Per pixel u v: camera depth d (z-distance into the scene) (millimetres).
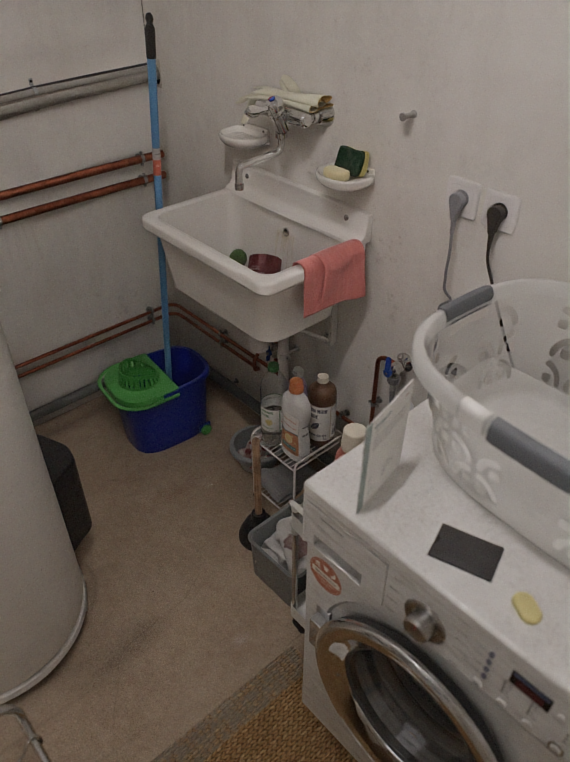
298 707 1636
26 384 2394
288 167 1826
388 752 1286
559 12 1115
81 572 1887
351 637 1159
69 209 2190
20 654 1551
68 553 1684
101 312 2474
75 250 2277
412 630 992
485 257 1449
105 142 2166
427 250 1569
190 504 2189
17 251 2133
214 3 1775
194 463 2346
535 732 905
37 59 1897
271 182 1877
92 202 2236
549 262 1334
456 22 1268
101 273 2394
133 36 2060
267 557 1810
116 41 2031
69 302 2358
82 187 2185
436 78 1354
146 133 2253
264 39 1688
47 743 1564
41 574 1524
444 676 1029
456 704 996
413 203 1541
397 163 1528
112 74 2047
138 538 2073
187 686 1683
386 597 1065
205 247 1667
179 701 1651
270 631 1811
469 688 1024
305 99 1576
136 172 2298
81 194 2157
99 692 1668
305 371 2187
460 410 917
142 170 2311
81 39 1955
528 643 868
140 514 2153
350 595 1183
